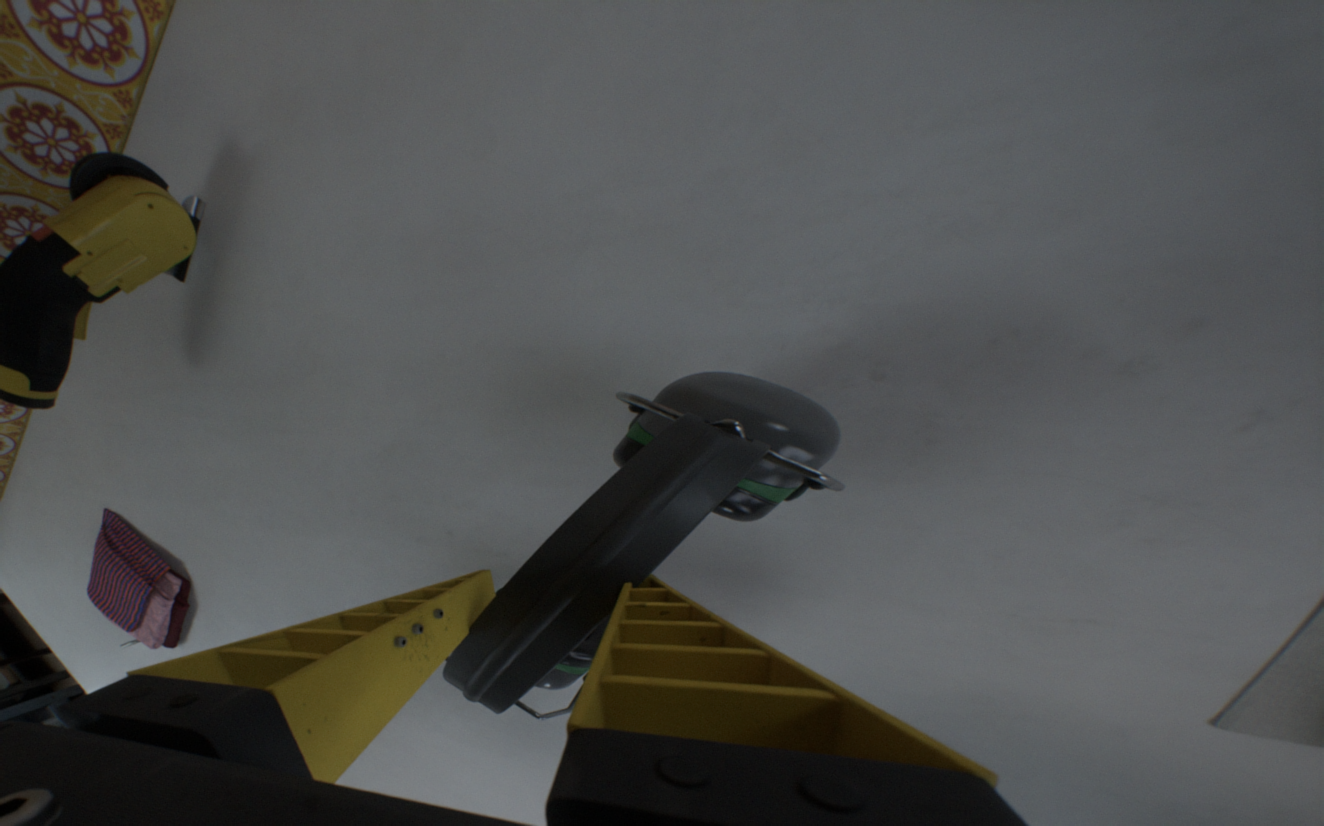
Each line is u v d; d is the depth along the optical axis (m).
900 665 0.269
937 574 0.246
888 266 0.212
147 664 0.738
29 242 0.310
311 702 0.080
